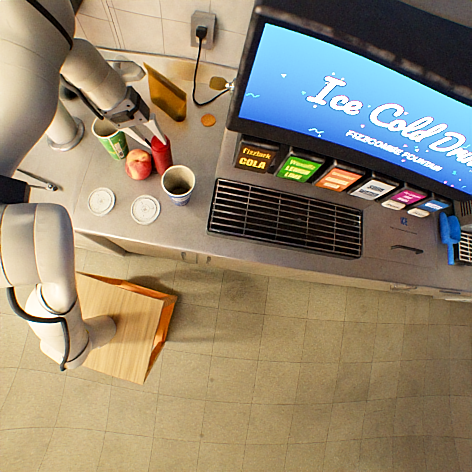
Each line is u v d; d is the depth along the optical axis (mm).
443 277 958
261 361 1597
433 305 1960
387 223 932
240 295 1667
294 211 850
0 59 222
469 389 1860
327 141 366
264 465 1432
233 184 813
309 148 392
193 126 872
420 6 240
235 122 356
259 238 766
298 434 1522
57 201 724
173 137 848
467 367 1904
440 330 1924
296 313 1712
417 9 237
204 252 787
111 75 383
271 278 1731
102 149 790
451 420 1762
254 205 785
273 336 1649
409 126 292
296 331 1685
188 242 784
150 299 847
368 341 1769
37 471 1206
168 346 1508
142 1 611
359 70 230
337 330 1741
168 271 1610
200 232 798
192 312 1585
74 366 490
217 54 791
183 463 1345
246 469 1406
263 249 825
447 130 279
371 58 213
